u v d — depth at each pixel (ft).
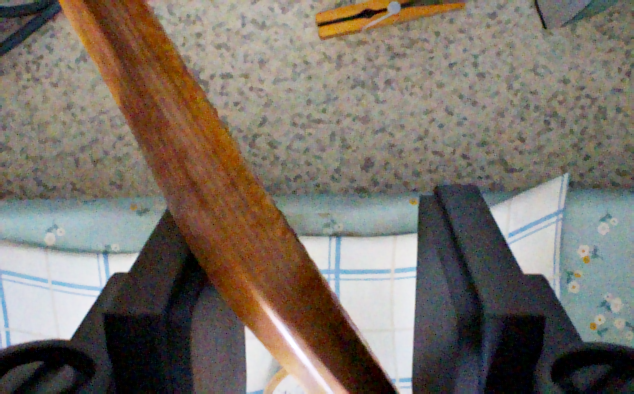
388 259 1.125
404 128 1.298
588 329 1.138
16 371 0.207
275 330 0.249
